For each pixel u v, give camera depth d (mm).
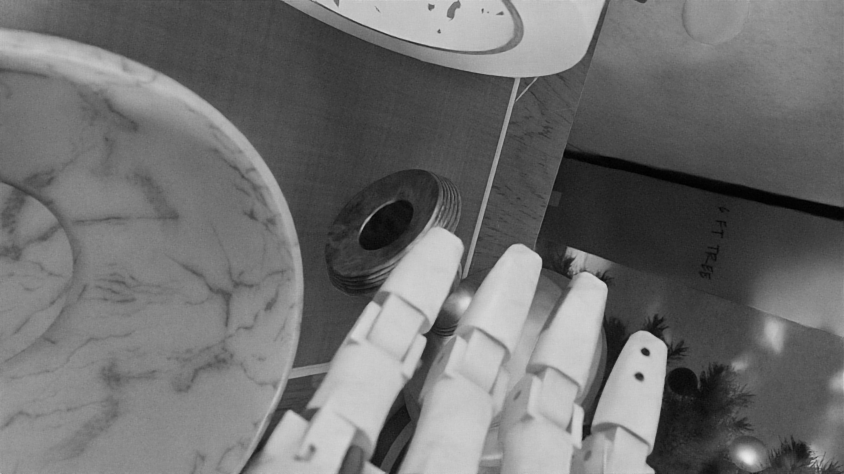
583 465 130
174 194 160
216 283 171
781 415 1708
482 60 189
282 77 211
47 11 152
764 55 581
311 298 253
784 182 1307
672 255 1653
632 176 1745
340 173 245
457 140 299
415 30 195
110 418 169
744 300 1530
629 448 130
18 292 162
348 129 242
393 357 113
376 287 210
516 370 246
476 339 130
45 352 167
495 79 308
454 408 112
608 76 845
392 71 251
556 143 385
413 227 216
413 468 98
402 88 258
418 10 195
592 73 855
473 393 117
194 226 166
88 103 133
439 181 223
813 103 686
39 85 124
